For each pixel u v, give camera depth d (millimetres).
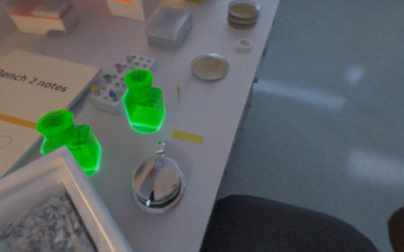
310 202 1297
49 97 470
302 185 1357
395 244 492
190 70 577
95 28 683
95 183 390
